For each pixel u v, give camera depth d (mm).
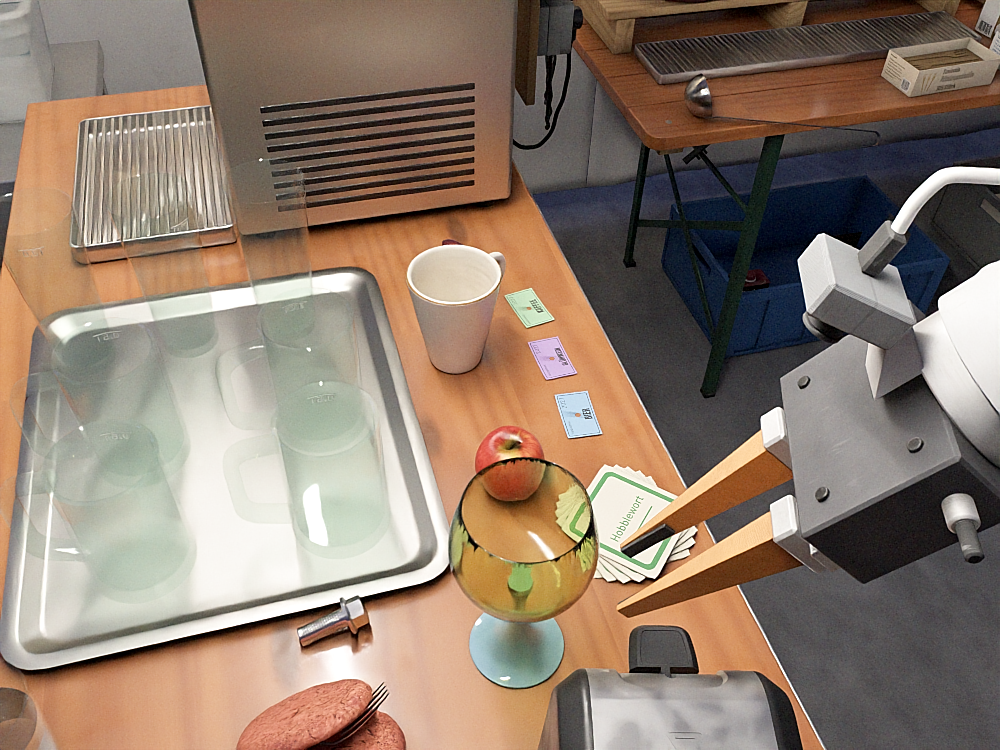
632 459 886
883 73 1836
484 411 925
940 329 347
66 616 752
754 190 1854
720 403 2256
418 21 966
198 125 1295
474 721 698
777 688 545
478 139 1087
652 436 907
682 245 2461
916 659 1783
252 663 727
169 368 956
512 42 1013
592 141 2624
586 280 2581
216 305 1024
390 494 848
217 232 1089
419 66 1002
